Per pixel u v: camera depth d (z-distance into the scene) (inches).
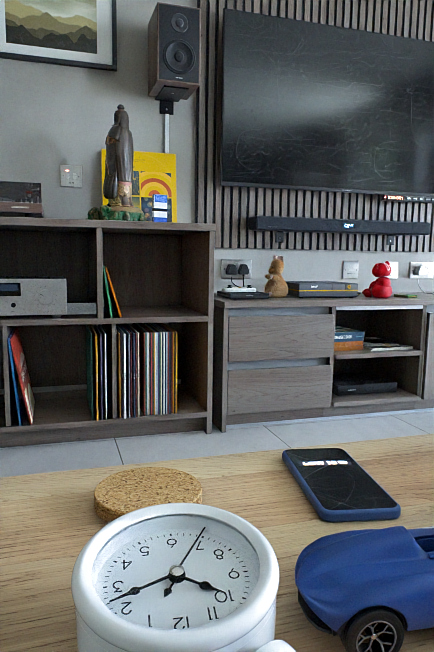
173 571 11.08
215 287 95.19
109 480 19.92
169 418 77.71
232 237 93.63
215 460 23.54
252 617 9.68
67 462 68.39
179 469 22.50
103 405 78.37
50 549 16.28
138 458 70.11
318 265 100.66
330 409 88.14
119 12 84.26
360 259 103.16
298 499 19.89
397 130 96.99
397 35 97.77
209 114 89.50
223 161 88.18
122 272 89.47
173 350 77.08
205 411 79.63
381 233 98.27
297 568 13.44
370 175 96.60
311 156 92.70
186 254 89.07
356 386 90.19
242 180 89.59
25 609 13.53
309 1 91.98
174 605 10.52
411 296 90.94
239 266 95.60
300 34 89.14
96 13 82.89
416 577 12.18
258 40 87.18
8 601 13.82
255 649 9.96
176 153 89.92
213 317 83.08
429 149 99.52
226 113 87.25
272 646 9.54
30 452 71.61
